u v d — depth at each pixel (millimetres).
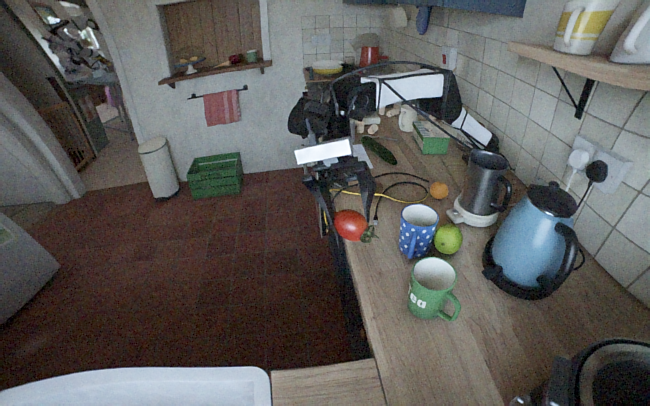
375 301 592
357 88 542
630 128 521
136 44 1890
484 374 451
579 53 487
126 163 3093
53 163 2274
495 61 947
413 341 518
